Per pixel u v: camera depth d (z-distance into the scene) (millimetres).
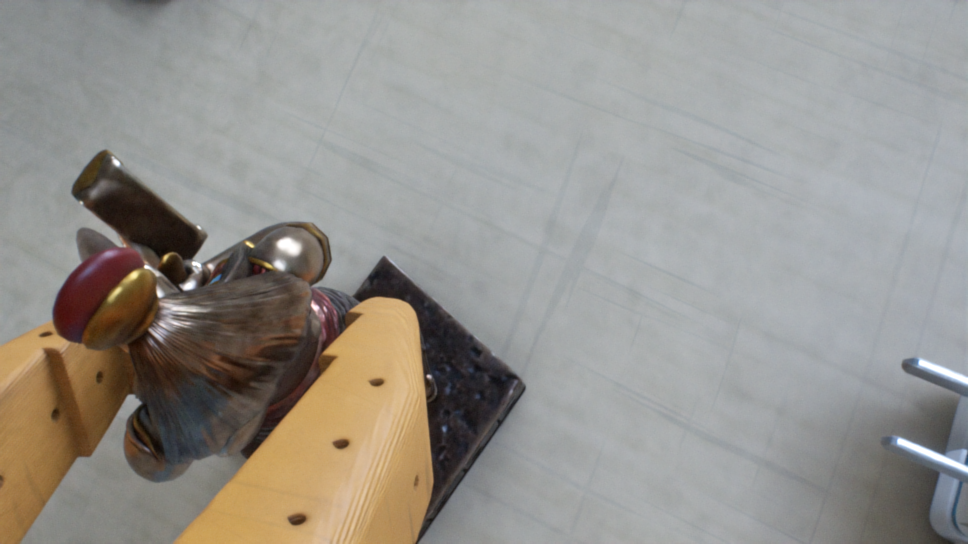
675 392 184
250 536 73
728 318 186
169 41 218
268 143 209
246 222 205
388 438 85
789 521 176
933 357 179
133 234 110
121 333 78
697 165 194
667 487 180
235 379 89
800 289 186
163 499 193
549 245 195
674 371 185
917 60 193
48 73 220
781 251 188
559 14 206
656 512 180
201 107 213
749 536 176
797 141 193
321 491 77
